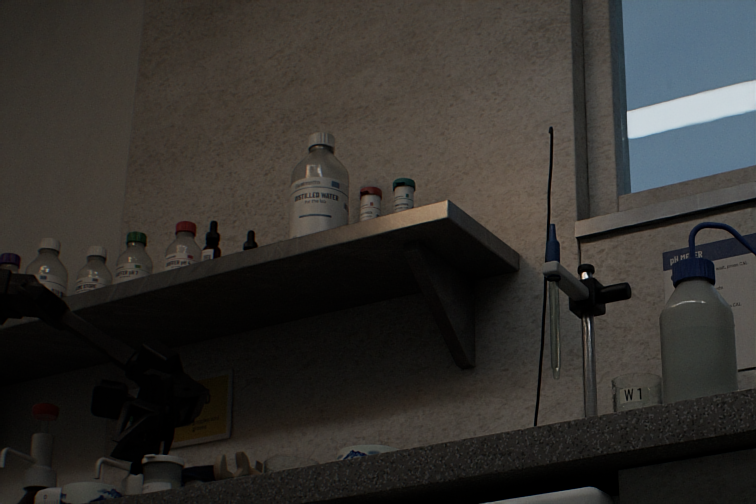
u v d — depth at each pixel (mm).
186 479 1955
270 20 2717
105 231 2721
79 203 2773
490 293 2342
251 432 2443
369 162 2518
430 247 2232
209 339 2534
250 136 2646
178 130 2724
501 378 2287
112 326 2456
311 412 2407
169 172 2700
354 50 2610
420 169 2470
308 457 2383
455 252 2254
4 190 2875
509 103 2441
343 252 2232
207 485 1595
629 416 1424
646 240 2262
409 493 1518
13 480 2628
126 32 2870
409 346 2371
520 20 2485
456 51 2518
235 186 2623
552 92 2414
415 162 2479
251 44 2717
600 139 2399
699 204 2232
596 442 1429
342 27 2639
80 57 2903
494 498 1550
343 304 2420
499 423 2264
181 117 2732
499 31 2496
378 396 2365
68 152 2830
